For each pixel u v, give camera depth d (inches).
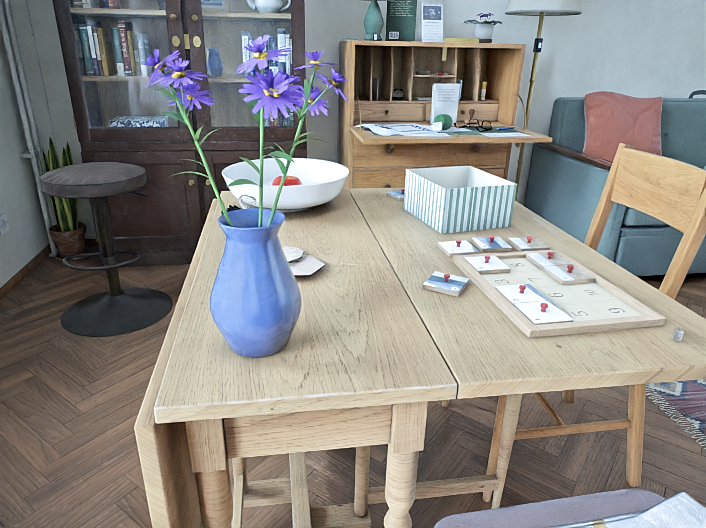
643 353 26.16
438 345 26.47
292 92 17.79
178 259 109.30
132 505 52.44
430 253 38.35
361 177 105.46
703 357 25.94
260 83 17.51
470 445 61.32
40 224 112.10
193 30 92.56
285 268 24.22
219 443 24.06
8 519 50.63
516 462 58.93
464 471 57.52
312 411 24.69
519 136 92.74
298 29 95.08
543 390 24.30
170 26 91.77
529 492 54.95
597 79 122.74
